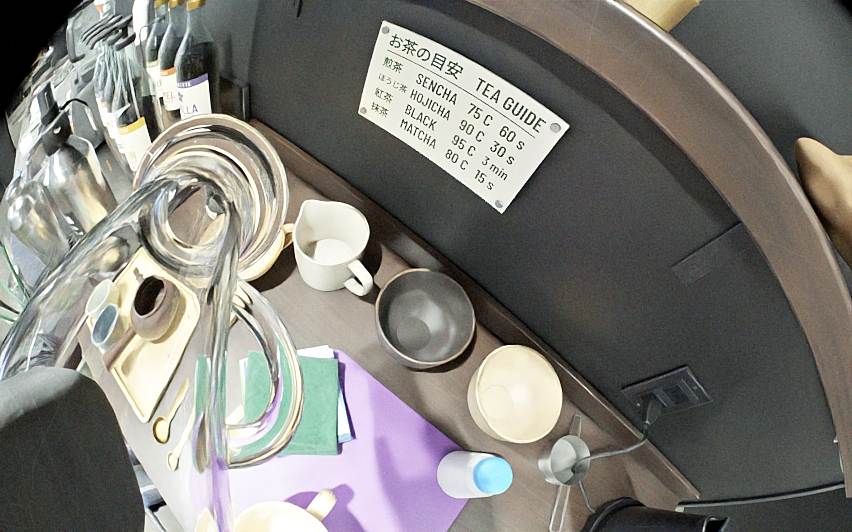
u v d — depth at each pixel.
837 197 0.075
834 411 0.071
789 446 0.313
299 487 0.367
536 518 0.459
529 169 0.292
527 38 0.195
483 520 0.434
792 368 0.252
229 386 0.371
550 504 0.473
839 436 0.073
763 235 0.062
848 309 0.051
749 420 0.342
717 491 0.493
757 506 0.990
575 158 0.267
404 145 0.357
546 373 0.461
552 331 0.466
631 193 0.261
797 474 0.327
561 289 0.400
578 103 0.224
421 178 0.386
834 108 0.073
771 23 0.064
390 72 0.270
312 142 0.427
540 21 0.055
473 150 0.307
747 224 0.064
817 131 0.101
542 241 0.364
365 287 0.407
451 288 0.448
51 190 0.147
